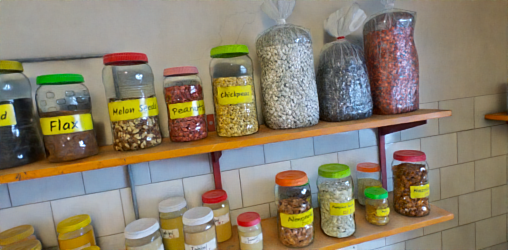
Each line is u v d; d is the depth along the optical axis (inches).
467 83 47.42
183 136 29.53
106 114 33.64
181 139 29.58
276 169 39.93
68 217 33.58
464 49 46.61
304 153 40.83
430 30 44.54
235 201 38.79
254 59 37.68
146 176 35.46
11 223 32.11
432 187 47.50
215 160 36.15
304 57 31.31
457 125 47.68
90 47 32.57
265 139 28.23
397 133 44.70
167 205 32.88
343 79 32.69
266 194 39.88
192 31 35.32
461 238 50.22
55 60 31.78
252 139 27.89
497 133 50.20
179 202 33.45
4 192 31.67
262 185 39.60
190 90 29.19
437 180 47.64
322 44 40.02
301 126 31.82
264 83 31.95
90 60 32.69
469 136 48.58
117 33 33.16
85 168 24.24
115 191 34.69
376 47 34.52
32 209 32.53
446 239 49.34
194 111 29.48
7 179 22.83
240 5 36.56
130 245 27.27
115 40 33.17
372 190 35.54
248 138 28.13
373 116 35.19
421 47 44.39
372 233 32.86
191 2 34.98
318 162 41.56
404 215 36.35
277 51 30.57
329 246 31.28
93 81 32.96
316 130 29.60
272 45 30.72
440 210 36.72
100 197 34.30
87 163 24.25
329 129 29.98
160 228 33.05
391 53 33.65
